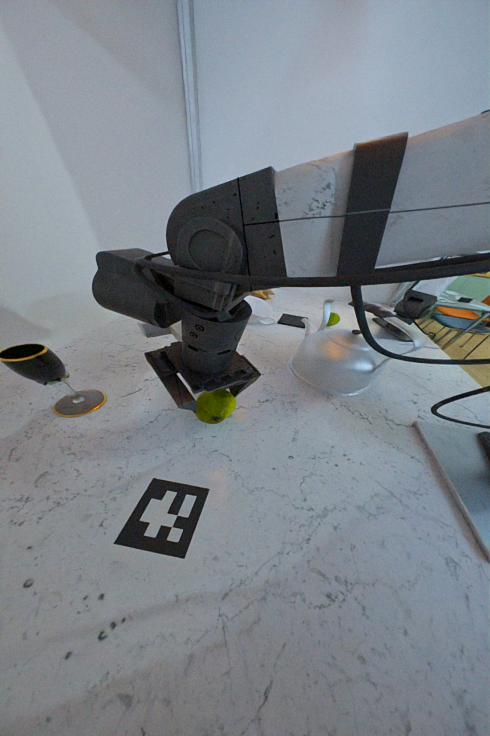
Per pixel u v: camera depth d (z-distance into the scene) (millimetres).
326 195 81
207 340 170
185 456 275
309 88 558
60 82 329
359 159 73
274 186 82
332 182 79
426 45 485
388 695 146
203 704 137
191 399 230
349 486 264
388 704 144
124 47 403
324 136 620
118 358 436
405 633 170
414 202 81
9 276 337
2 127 285
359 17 473
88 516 213
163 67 497
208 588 180
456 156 70
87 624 158
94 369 400
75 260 430
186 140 649
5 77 276
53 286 404
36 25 288
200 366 215
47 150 338
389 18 468
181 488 243
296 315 751
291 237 94
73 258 425
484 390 159
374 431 342
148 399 351
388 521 236
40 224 357
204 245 101
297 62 531
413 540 223
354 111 575
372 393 424
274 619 169
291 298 919
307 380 419
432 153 71
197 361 207
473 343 2716
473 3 441
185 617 166
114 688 138
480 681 155
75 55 337
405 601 185
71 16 319
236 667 150
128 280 152
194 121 623
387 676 153
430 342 649
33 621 157
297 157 663
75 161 380
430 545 221
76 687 137
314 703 141
